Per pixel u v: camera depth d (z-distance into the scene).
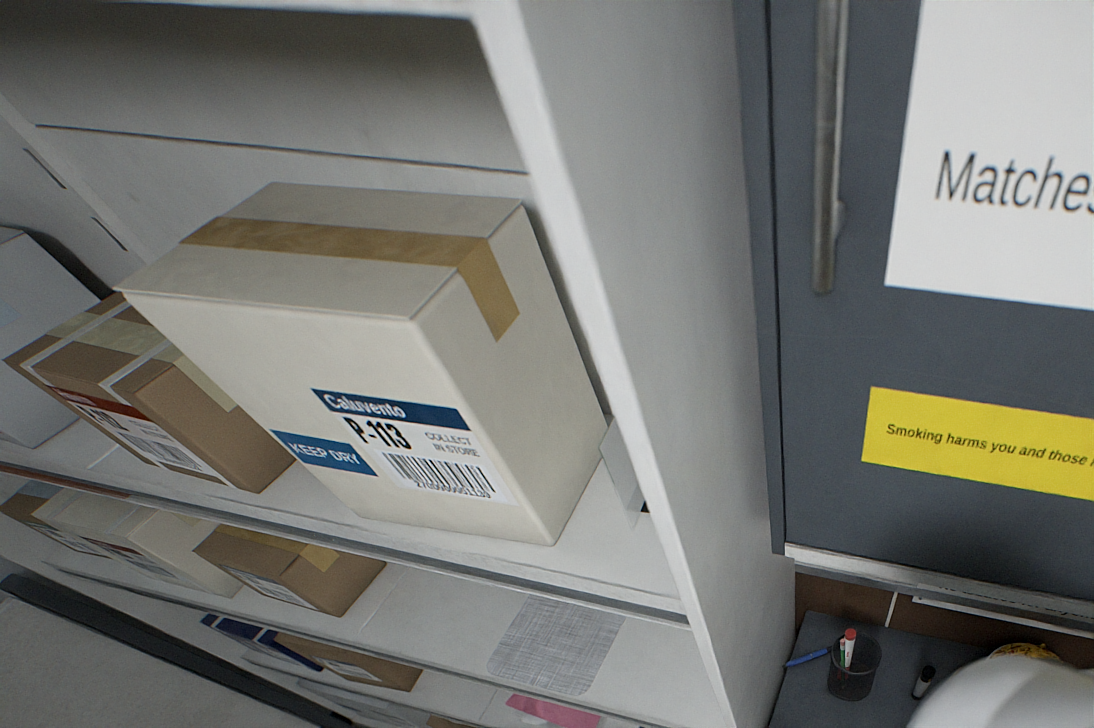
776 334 0.331
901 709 0.801
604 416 0.575
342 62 0.364
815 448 0.403
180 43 0.380
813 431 0.390
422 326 0.312
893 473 0.404
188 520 0.848
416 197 0.377
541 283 0.406
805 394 0.365
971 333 0.301
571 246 0.195
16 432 0.556
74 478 0.579
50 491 0.907
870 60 0.220
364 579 0.924
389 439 0.397
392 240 0.346
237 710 1.363
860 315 0.309
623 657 0.855
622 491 0.456
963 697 0.188
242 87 0.394
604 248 0.203
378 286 0.320
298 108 0.396
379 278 0.324
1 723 0.988
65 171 0.489
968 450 0.368
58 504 0.819
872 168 0.250
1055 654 0.811
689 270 0.271
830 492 0.438
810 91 0.232
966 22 0.204
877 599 0.810
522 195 0.407
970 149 0.235
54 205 0.534
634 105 0.200
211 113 0.416
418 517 0.485
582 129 0.178
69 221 0.547
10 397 0.546
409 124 0.386
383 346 0.323
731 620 0.514
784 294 0.310
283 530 0.549
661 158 0.225
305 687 1.455
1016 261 0.266
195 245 0.350
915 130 0.234
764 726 0.878
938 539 0.452
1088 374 0.304
